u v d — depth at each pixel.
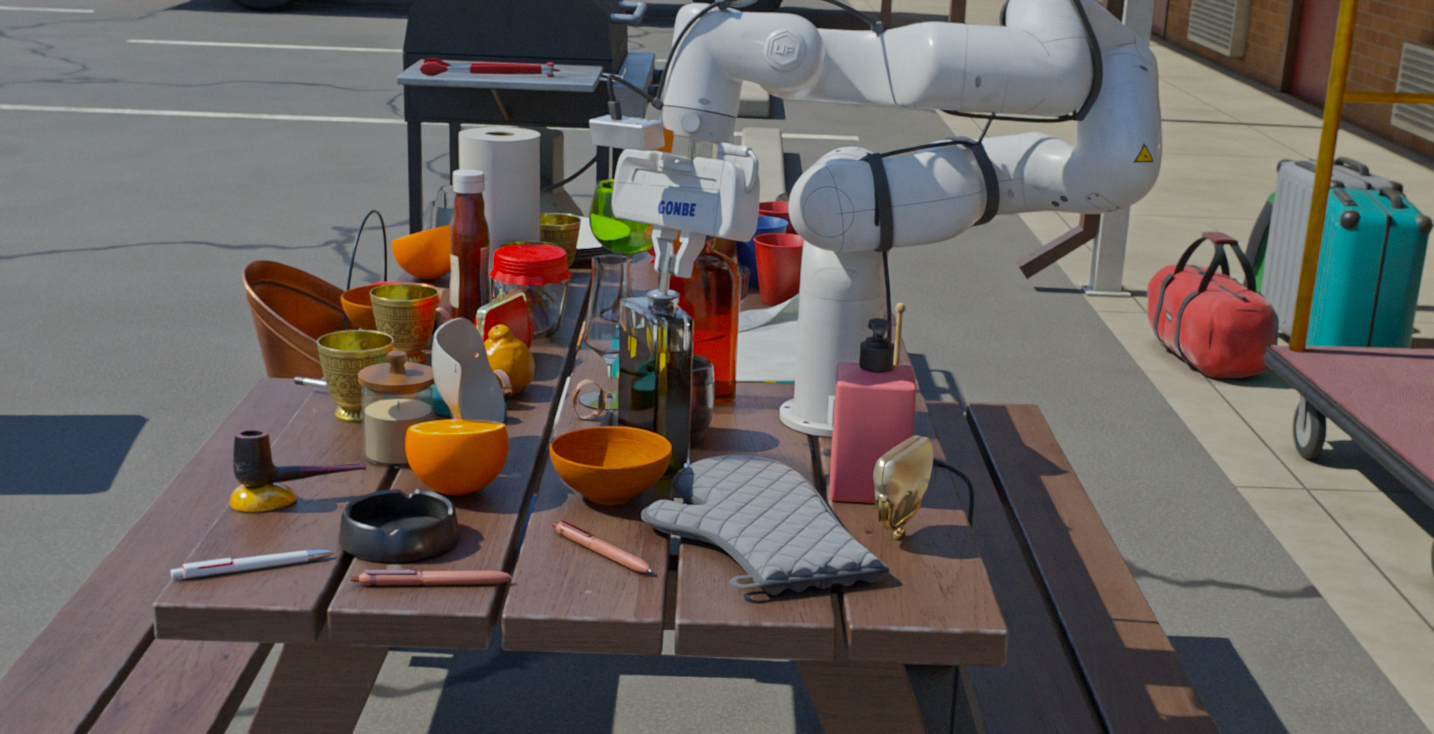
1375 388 3.741
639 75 4.047
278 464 1.725
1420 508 3.707
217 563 1.461
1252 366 4.519
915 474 1.561
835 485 1.675
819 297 1.840
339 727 1.605
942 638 1.420
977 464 2.634
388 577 1.452
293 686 1.591
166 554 2.196
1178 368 4.661
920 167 1.702
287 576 1.468
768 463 1.703
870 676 1.589
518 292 2.074
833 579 1.476
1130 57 1.716
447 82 3.571
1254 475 3.867
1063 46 1.619
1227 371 4.528
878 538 1.598
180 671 1.895
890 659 1.426
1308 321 3.976
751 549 1.501
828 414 1.872
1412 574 3.358
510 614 1.414
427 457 1.612
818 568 1.472
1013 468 2.623
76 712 1.800
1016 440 2.749
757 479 1.659
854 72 1.721
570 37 3.838
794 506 1.595
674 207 1.667
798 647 1.422
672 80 1.651
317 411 1.886
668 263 1.682
